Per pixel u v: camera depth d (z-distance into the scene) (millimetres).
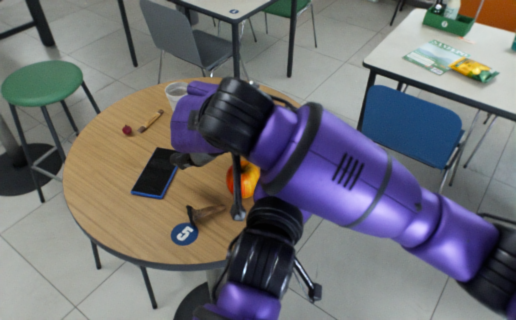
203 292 1826
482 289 549
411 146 1763
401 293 1845
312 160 483
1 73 3174
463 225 542
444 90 1728
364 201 506
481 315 1771
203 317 500
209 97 593
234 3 2360
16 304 1805
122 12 2912
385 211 516
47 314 1772
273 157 508
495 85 1750
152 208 863
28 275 1908
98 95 2962
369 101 1723
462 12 2520
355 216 518
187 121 689
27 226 2112
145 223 834
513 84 1756
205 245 796
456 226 541
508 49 1976
